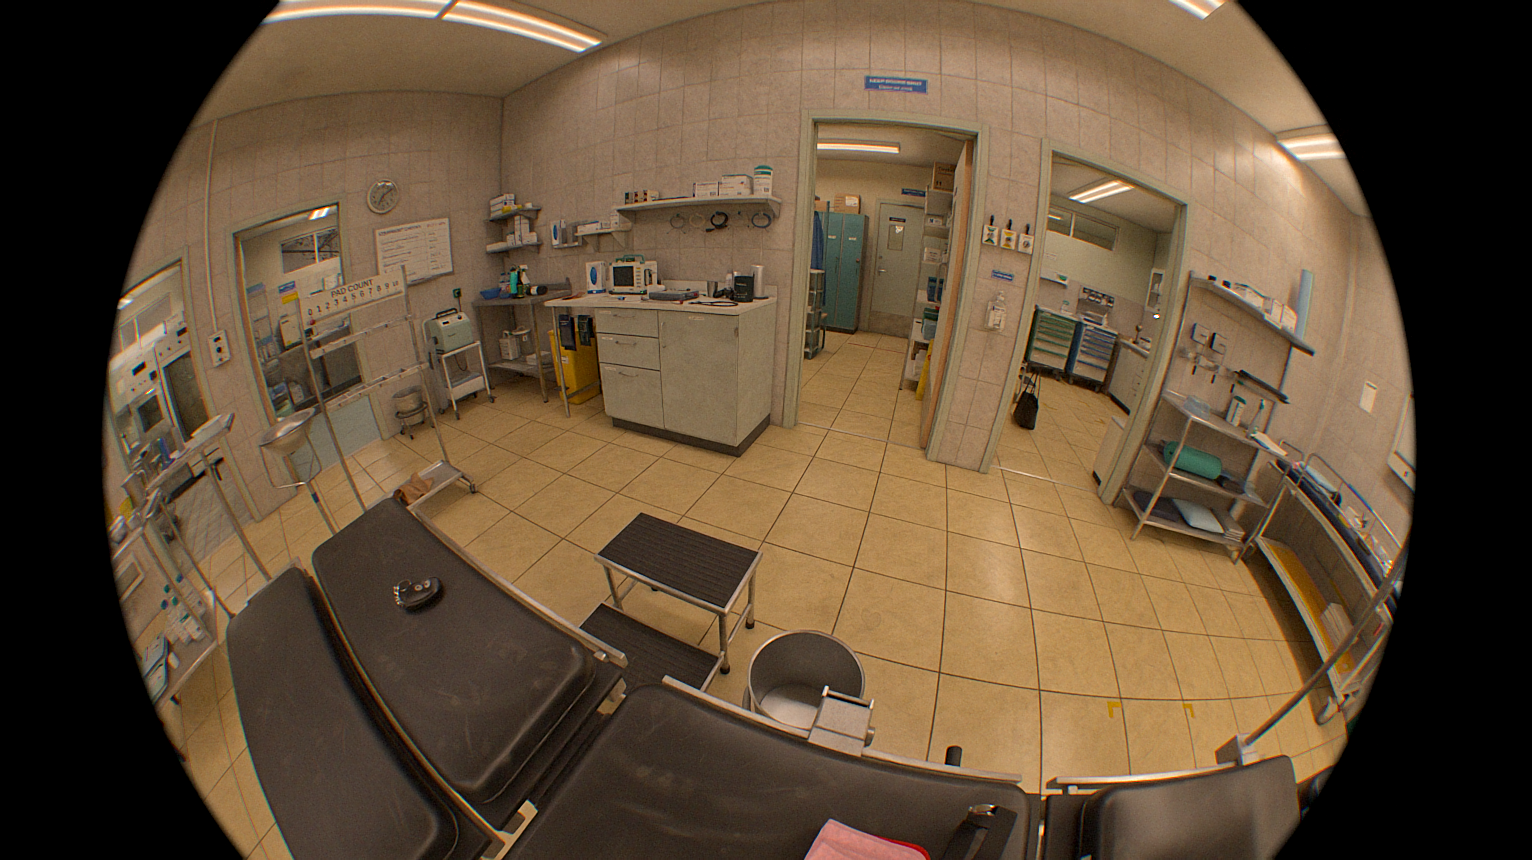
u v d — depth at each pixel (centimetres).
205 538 84.3
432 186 208.4
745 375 219.0
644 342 220.2
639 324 215.9
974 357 205.9
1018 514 195.0
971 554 168.3
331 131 98.5
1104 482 205.2
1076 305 435.7
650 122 205.3
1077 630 122.2
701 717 31.3
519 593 49.0
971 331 200.1
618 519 183.5
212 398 78.2
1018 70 114.1
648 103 198.1
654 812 22.6
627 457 234.2
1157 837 10.8
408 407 233.8
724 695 110.0
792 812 23.5
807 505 200.5
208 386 73.2
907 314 555.3
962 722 97.5
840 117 168.3
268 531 121.7
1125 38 62.2
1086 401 394.7
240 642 17.3
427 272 237.3
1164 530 172.9
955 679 112.3
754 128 188.6
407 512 51.6
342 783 13.7
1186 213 104.2
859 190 493.1
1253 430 105.2
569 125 222.7
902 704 106.1
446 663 31.1
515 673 32.3
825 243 390.2
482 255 285.5
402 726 22.9
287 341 247.1
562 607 134.3
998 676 110.8
